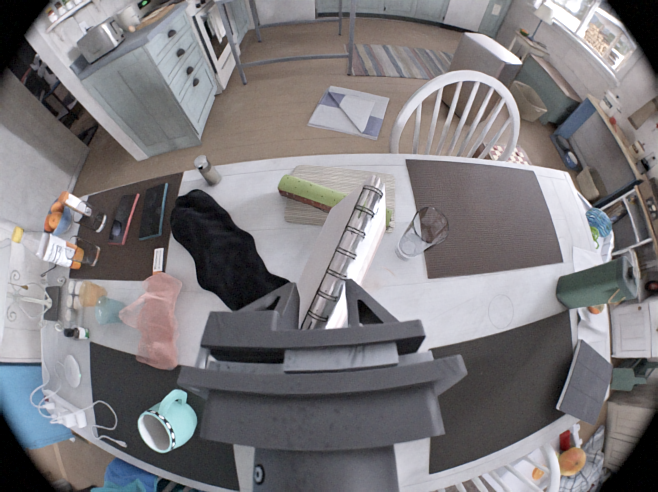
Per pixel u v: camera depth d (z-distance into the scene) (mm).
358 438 54
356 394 65
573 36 947
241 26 1898
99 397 337
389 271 443
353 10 1148
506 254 446
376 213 142
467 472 294
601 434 635
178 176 525
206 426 56
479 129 1543
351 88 1672
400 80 1724
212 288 423
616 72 707
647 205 649
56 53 431
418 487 293
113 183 1452
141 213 495
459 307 416
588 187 1274
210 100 1517
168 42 864
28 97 681
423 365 66
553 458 249
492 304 414
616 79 715
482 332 397
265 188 506
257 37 1974
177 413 297
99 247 467
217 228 453
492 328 398
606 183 1206
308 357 75
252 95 1675
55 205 432
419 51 1934
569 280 376
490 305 414
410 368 66
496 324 400
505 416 330
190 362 387
